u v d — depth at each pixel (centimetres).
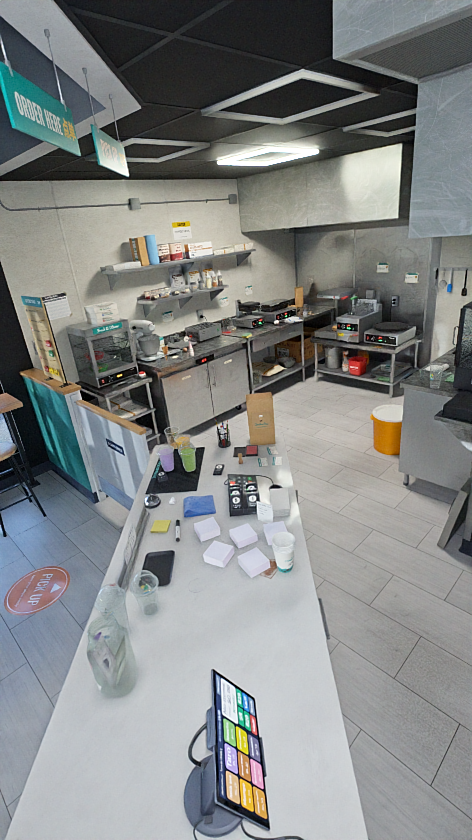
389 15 74.4
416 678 203.8
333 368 566.4
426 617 233.4
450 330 499.5
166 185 446.5
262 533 181.7
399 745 179.1
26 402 397.0
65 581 284.6
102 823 96.7
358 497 337.6
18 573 296.0
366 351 562.7
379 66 92.4
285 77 164.5
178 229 468.7
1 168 285.2
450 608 237.1
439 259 480.3
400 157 372.1
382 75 177.2
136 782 103.3
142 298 456.2
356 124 267.2
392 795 164.0
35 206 364.1
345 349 612.8
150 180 432.5
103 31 114.6
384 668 209.7
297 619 141.0
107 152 150.1
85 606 263.5
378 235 519.6
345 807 95.1
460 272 469.8
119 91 159.4
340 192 421.9
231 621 142.8
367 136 317.1
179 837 93.2
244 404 534.8
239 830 93.3
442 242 471.7
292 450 416.6
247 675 125.2
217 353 461.9
